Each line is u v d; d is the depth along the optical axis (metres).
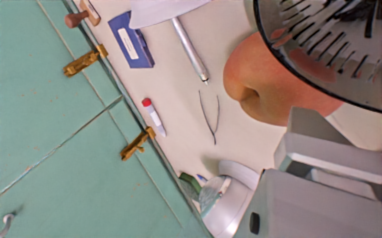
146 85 0.405
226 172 0.323
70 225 0.417
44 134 0.401
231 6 0.187
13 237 0.364
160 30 0.280
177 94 0.338
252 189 0.289
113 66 0.477
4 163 0.363
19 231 0.370
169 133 0.451
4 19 0.375
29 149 0.385
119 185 0.481
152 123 0.493
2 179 0.360
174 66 0.302
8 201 0.363
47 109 0.406
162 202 0.545
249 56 0.139
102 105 0.469
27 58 0.392
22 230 0.372
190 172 0.486
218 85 0.256
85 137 0.444
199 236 0.662
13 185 0.369
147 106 0.415
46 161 0.400
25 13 0.394
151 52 0.327
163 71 0.331
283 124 0.134
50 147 0.405
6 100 0.370
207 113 0.306
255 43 0.141
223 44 0.217
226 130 0.294
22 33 0.390
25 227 0.375
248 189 0.287
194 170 0.461
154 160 0.529
